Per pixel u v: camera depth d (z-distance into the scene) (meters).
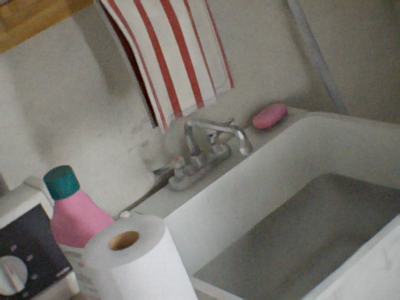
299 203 2.044
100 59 1.844
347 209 2.081
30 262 1.553
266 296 2.012
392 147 1.861
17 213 1.547
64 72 1.797
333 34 2.246
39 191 1.577
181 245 1.859
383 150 1.887
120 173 1.918
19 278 1.527
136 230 1.250
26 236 1.552
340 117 1.960
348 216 2.091
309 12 2.184
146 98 1.633
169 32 1.589
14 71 1.730
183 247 1.863
